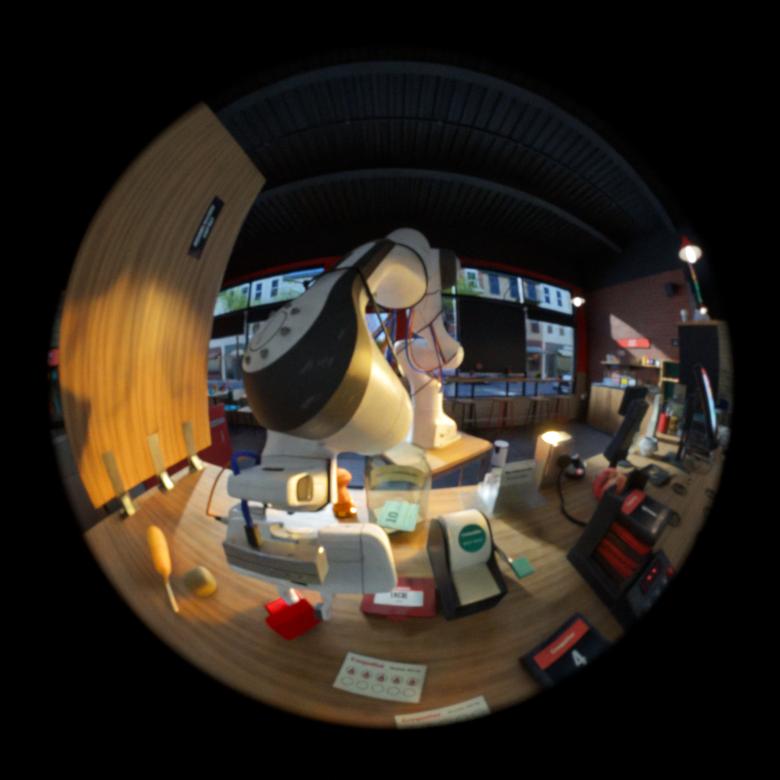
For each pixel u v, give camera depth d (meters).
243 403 3.297
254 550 0.093
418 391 0.672
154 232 0.121
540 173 1.086
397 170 1.456
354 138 1.026
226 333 3.186
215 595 0.090
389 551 0.147
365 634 0.103
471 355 3.229
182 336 0.322
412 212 2.605
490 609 0.120
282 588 0.116
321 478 0.168
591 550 0.113
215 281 0.384
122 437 0.145
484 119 0.576
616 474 0.216
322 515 0.326
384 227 2.872
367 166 1.471
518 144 0.696
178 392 0.334
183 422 0.355
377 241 0.192
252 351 0.093
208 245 0.302
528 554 0.192
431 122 0.709
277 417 0.094
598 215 1.189
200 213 0.217
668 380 0.999
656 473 0.177
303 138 0.886
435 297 0.512
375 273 0.159
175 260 0.220
